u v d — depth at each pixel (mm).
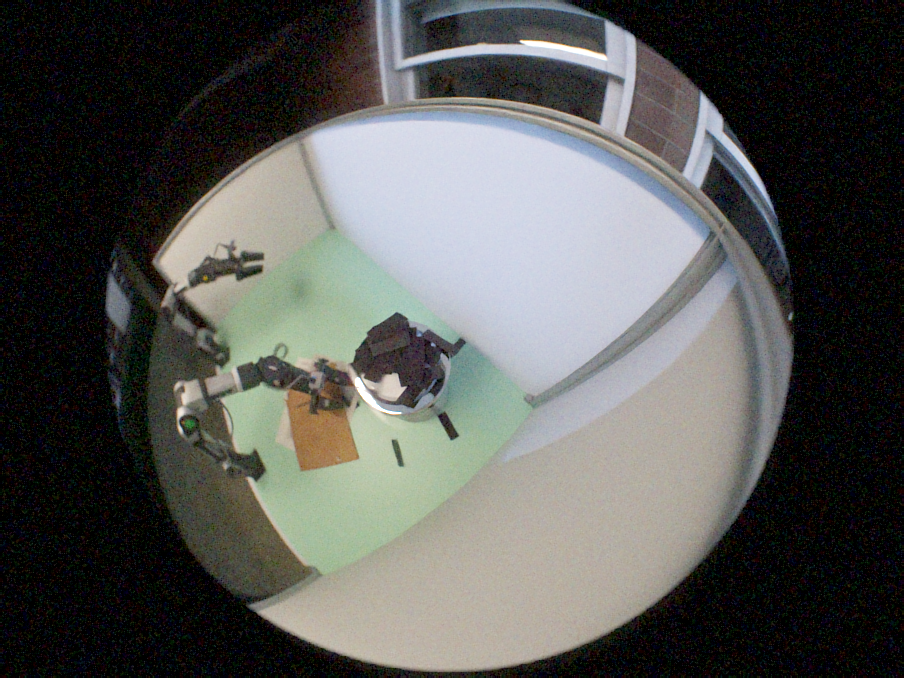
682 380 79
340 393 550
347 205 633
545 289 282
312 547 294
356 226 703
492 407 535
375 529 362
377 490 423
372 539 344
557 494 126
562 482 136
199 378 214
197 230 376
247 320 695
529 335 381
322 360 495
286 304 727
